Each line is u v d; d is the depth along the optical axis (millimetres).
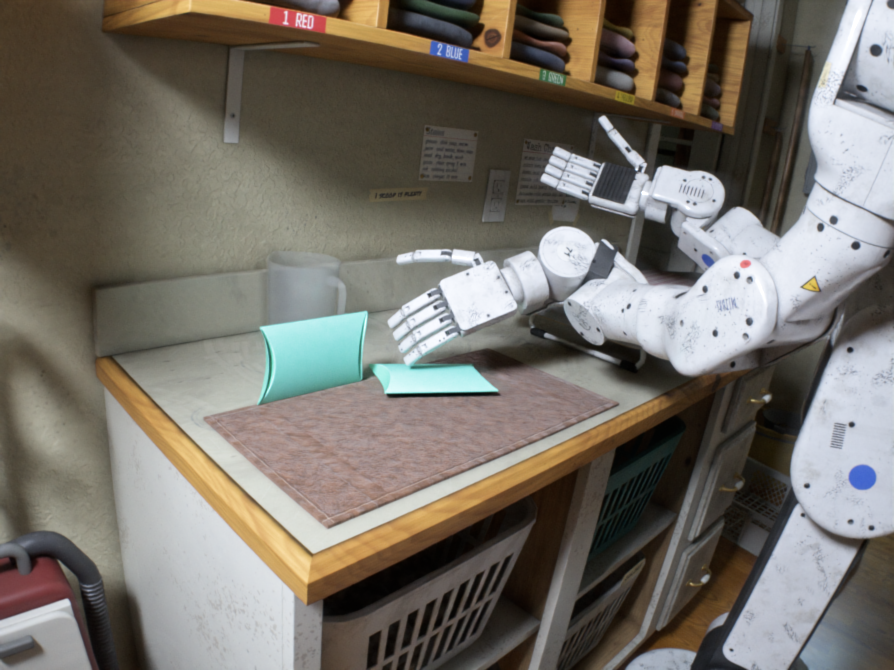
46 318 798
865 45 414
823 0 2301
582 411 875
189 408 749
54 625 696
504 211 1408
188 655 823
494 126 1306
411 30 770
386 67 1028
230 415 738
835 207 469
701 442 1347
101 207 808
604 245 844
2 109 675
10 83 671
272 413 758
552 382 965
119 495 921
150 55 786
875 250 464
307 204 1047
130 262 862
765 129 2403
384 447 714
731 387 1321
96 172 788
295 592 528
